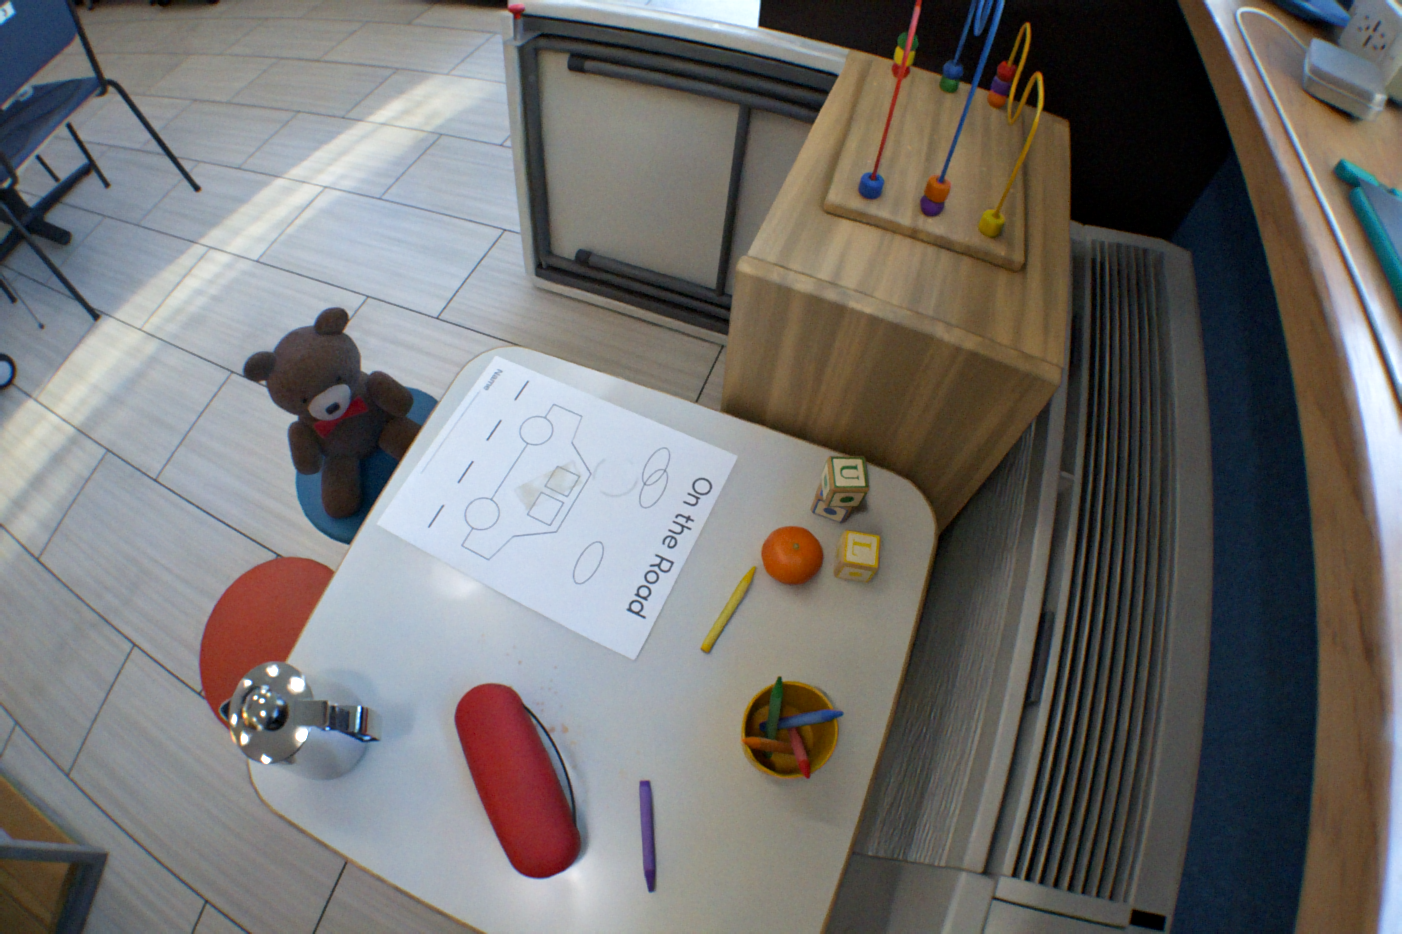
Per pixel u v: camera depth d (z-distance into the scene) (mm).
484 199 1548
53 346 1333
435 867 469
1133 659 543
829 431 662
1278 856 344
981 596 731
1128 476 694
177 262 1462
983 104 642
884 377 565
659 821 496
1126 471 644
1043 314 517
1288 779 368
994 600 677
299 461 769
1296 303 237
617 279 1306
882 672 556
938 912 483
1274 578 470
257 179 1614
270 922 815
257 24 2132
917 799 663
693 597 585
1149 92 713
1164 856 451
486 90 1792
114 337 1344
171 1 2391
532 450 647
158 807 876
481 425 659
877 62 670
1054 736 527
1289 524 470
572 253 1330
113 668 980
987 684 605
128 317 1374
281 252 1467
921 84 653
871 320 515
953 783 585
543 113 1095
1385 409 188
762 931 456
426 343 1333
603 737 526
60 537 1092
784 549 568
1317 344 217
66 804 851
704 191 1112
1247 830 387
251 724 400
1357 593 164
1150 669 559
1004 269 540
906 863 609
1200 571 576
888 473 648
